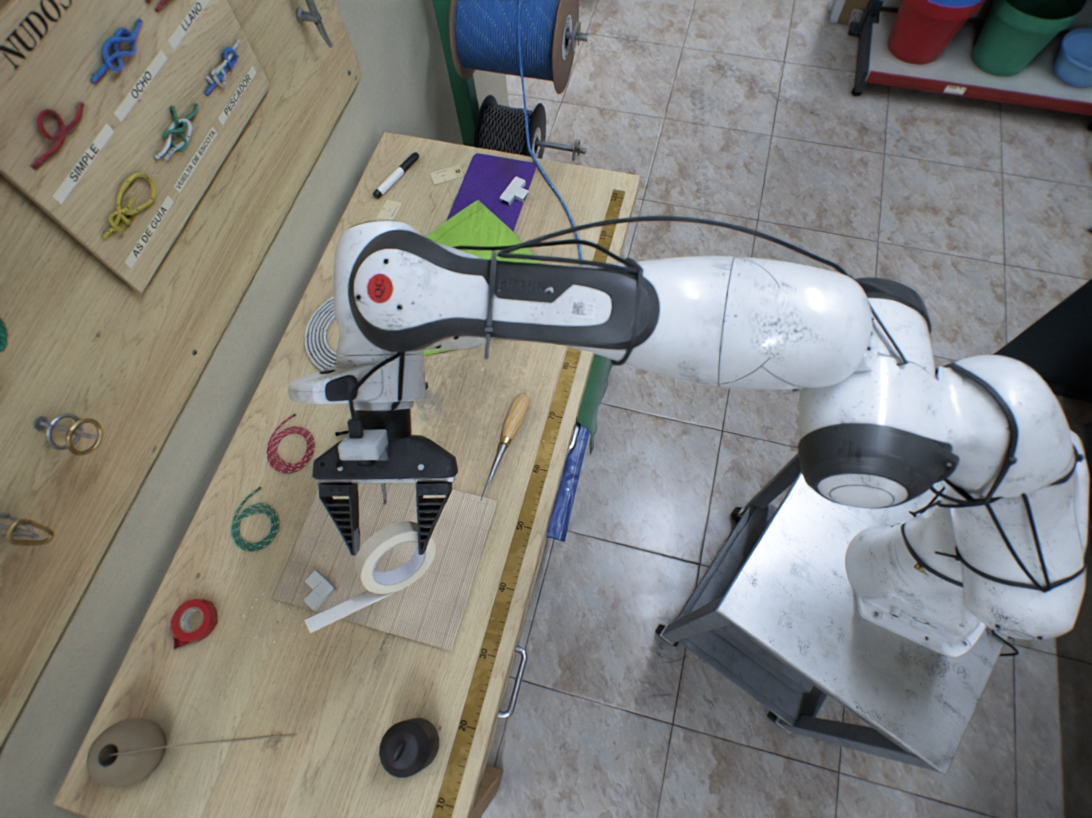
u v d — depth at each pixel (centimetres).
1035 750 159.1
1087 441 171.1
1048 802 154.5
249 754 88.9
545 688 169.3
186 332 93.1
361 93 128.8
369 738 89.2
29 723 83.4
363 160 135.5
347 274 59.7
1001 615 64.7
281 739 89.6
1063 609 62.3
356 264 50.2
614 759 161.9
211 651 94.7
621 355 49.5
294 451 107.3
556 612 177.1
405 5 138.2
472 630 94.6
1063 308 165.8
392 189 130.1
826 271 48.8
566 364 112.0
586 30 274.6
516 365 112.4
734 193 235.0
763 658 140.9
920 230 225.0
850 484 50.1
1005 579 63.6
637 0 281.4
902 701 93.2
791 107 251.5
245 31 91.1
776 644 97.1
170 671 93.8
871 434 48.8
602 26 275.2
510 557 98.6
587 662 171.5
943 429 50.6
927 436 49.4
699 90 257.3
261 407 111.0
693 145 245.3
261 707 91.3
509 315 48.1
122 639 96.8
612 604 177.4
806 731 138.1
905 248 222.2
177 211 84.6
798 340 46.8
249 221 101.3
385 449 61.1
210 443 107.0
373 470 63.5
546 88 261.1
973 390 51.6
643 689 168.3
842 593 99.7
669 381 204.7
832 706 164.9
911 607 91.3
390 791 86.5
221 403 107.5
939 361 203.9
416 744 81.0
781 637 97.5
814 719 136.4
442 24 147.2
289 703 91.4
